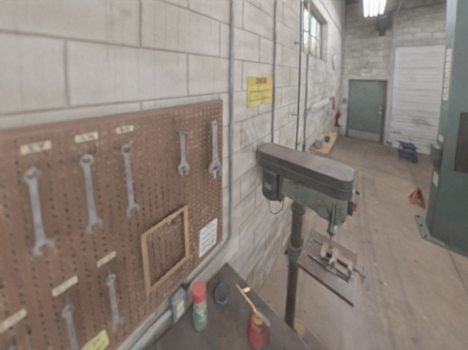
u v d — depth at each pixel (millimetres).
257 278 1367
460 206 1707
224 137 936
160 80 632
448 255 1654
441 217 1810
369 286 1429
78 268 430
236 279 875
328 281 809
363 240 1884
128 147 530
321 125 2986
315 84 2470
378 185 2904
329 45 3225
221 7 864
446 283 1409
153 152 597
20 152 347
